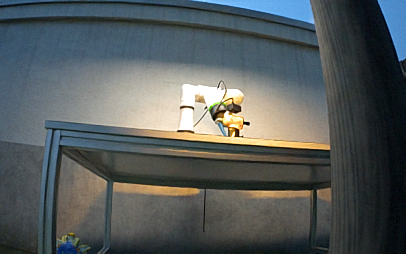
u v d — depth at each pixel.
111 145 0.739
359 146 0.517
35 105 2.257
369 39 0.557
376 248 0.437
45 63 2.379
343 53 0.585
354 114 0.540
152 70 2.533
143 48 2.581
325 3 0.658
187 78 2.566
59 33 2.488
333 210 0.571
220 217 2.271
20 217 1.966
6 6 2.413
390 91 0.506
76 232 2.035
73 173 2.166
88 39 2.518
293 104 2.680
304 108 2.690
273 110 2.623
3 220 1.920
